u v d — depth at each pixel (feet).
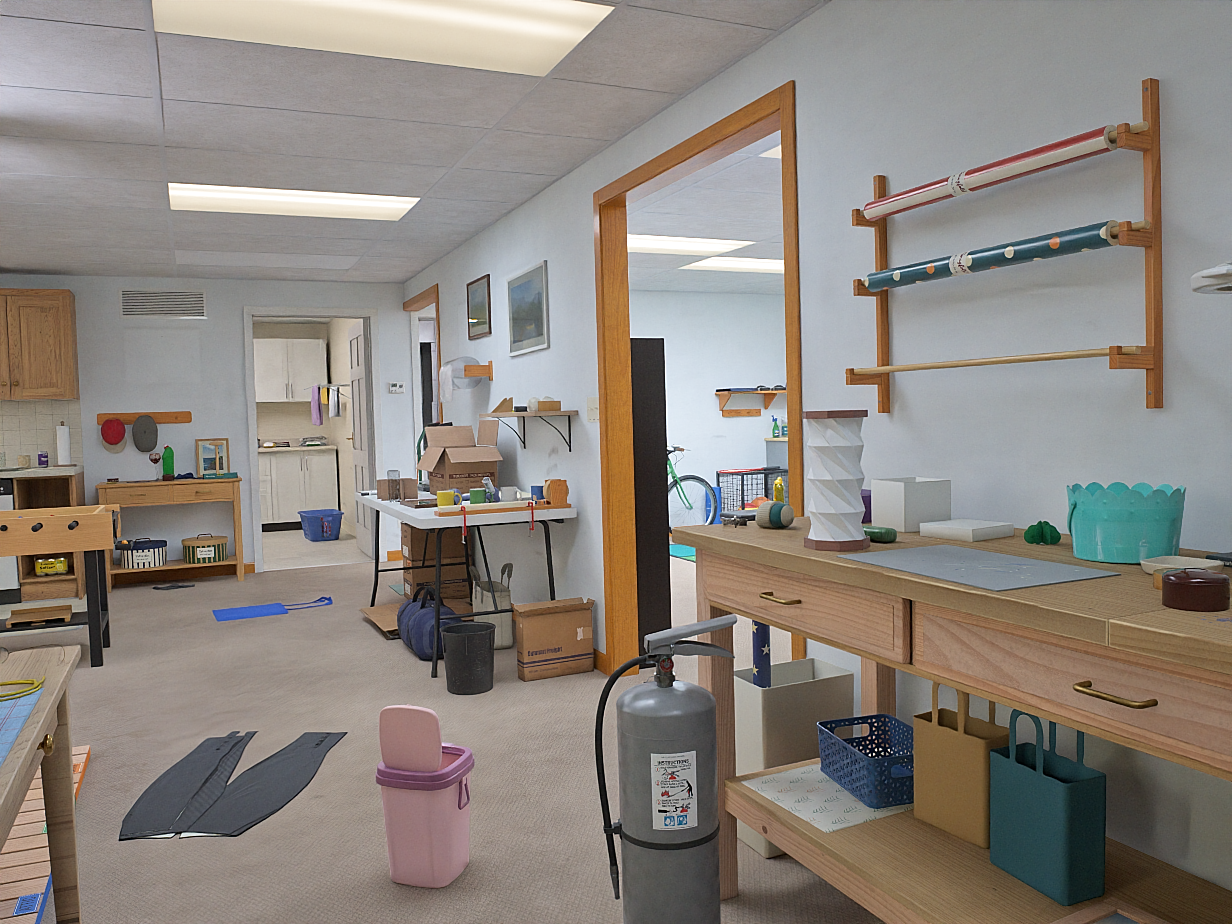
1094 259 6.200
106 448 22.907
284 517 33.572
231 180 14.314
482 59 9.796
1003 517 7.020
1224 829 5.532
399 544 26.001
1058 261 6.463
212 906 7.456
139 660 15.485
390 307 25.699
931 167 7.526
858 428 6.097
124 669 14.923
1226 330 5.411
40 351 21.368
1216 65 5.373
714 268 24.766
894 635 5.230
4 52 9.068
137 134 11.857
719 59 9.985
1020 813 5.576
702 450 29.835
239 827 8.878
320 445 34.605
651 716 5.976
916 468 7.853
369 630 17.352
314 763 10.567
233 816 9.152
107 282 22.844
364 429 26.666
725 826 7.364
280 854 8.362
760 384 30.646
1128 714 3.896
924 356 7.706
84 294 22.646
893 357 8.048
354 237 19.135
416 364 25.995
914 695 7.989
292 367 34.366
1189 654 3.552
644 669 14.209
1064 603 4.210
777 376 30.906
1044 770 5.799
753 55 9.769
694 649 6.225
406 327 25.895
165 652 16.003
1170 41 5.622
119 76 9.856
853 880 5.903
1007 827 5.682
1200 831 5.673
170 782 10.067
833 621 5.724
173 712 12.616
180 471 23.662
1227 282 3.879
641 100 11.246
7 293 21.042
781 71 9.332
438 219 17.669
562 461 15.348
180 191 14.862
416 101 11.036
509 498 14.926
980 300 7.128
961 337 7.324
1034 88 6.566
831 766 7.257
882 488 6.975
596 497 14.124
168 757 10.888
